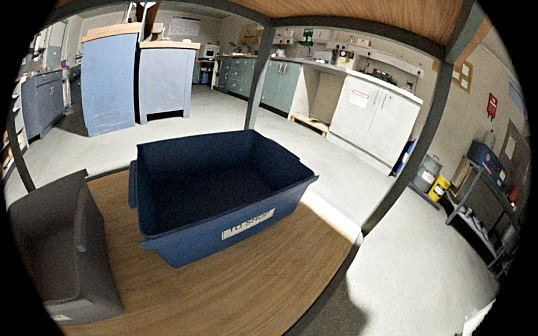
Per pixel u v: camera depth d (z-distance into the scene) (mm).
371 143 1426
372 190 1053
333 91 2114
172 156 397
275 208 337
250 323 179
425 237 646
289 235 380
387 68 1407
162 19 2443
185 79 1257
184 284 213
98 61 527
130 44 675
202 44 3837
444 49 122
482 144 444
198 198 411
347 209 811
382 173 1402
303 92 2107
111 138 855
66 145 553
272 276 276
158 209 336
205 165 489
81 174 171
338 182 1045
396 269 464
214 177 505
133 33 630
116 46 585
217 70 3517
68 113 1046
